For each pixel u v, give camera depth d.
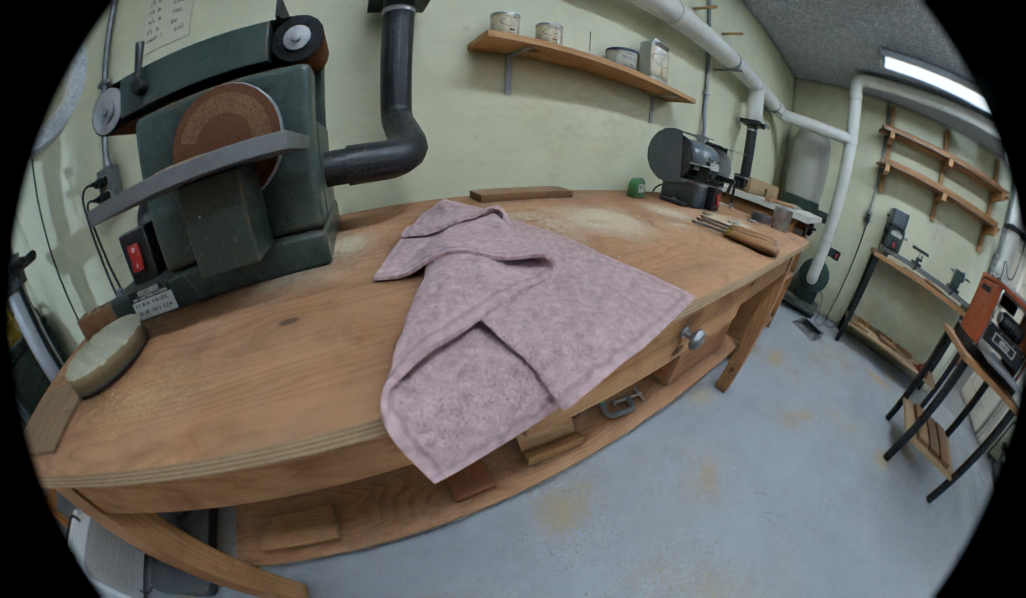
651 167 0.825
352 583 0.487
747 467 0.813
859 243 1.315
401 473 0.616
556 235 0.424
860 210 1.290
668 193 0.888
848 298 1.564
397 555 0.595
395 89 0.442
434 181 0.707
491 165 0.758
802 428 0.909
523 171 0.814
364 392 0.171
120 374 0.115
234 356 0.179
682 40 0.776
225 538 0.442
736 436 0.946
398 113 0.456
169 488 0.116
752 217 0.859
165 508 0.114
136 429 0.086
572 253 0.371
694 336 0.356
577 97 0.756
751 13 0.810
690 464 0.870
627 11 0.631
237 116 0.179
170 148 0.148
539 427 0.305
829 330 1.620
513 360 0.199
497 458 0.679
